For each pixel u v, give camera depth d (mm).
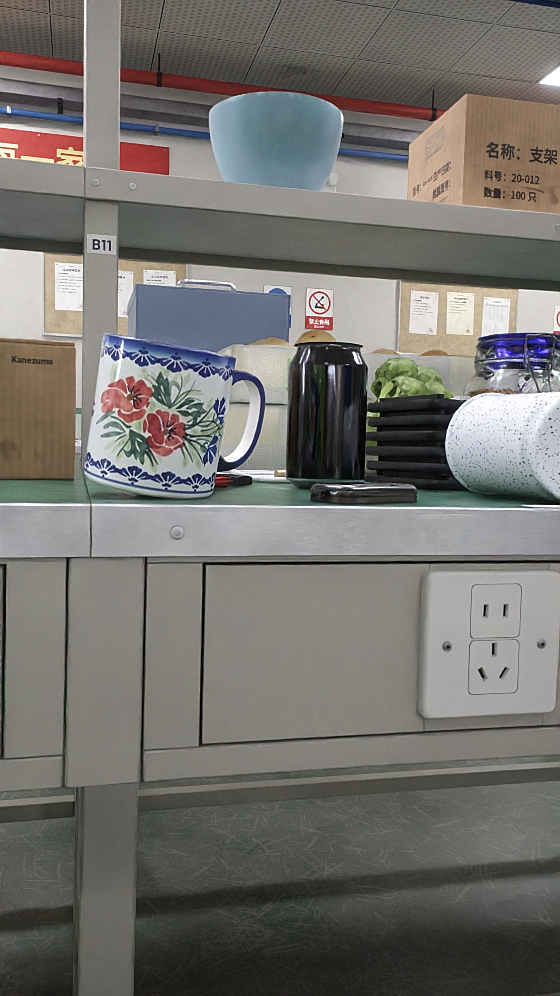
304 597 471
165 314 1601
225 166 1114
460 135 1154
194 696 459
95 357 1014
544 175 1173
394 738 489
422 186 1278
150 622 451
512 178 1162
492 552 492
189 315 1612
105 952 616
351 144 5782
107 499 500
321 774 2019
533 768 1726
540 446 549
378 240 1222
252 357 1070
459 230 1101
